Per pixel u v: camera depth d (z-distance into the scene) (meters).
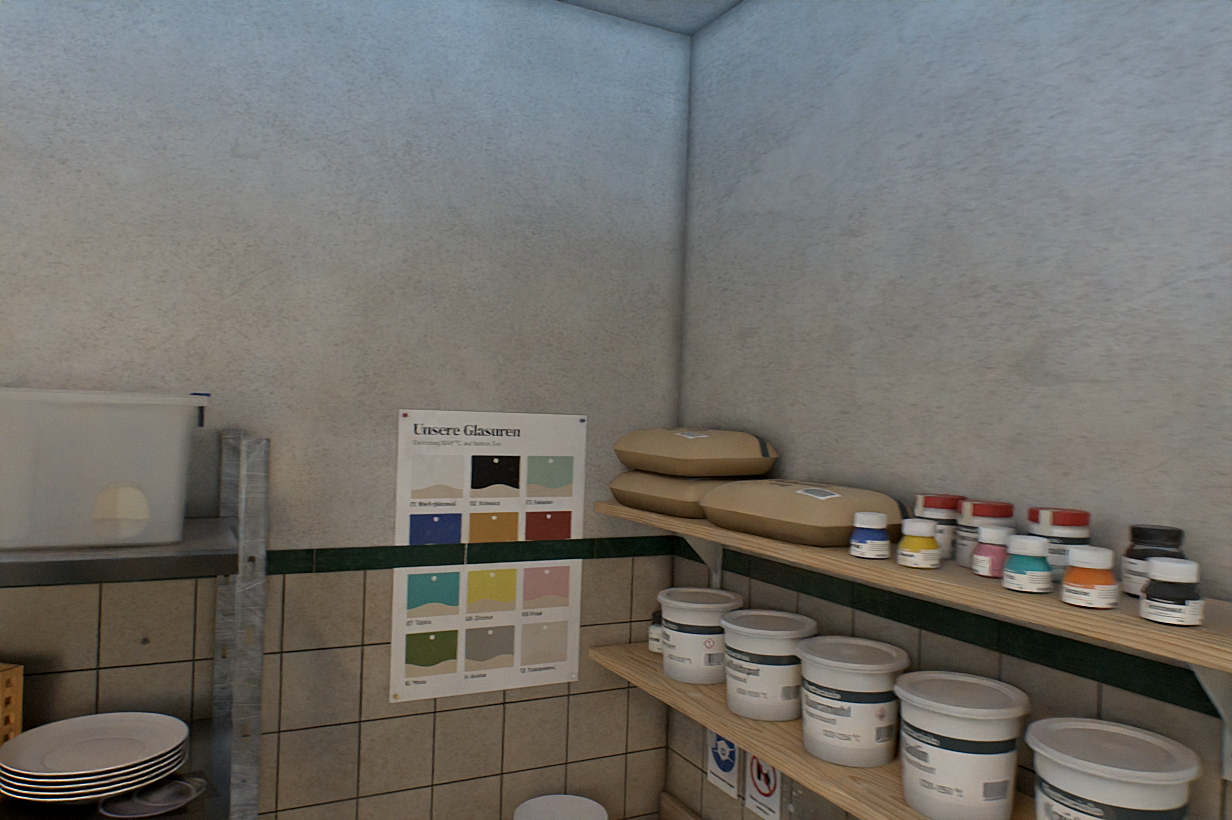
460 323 1.842
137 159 1.566
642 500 1.768
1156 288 1.095
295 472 1.696
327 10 1.710
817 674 1.329
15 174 1.484
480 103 1.855
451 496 1.837
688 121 2.088
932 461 1.402
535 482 1.923
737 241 1.895
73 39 1.519
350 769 1.753
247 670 1.234
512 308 1.894
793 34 1.746
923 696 1.148
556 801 1.861
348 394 1.740
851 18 1.599
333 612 1.733
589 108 1.971
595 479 1.992
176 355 1.599
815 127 1.679
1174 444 1.070
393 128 1.772
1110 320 1.146
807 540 1.336
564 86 1.942
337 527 1.734
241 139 1.643
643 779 2.062
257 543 1.238
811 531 1.321
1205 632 0.847
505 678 1.898
